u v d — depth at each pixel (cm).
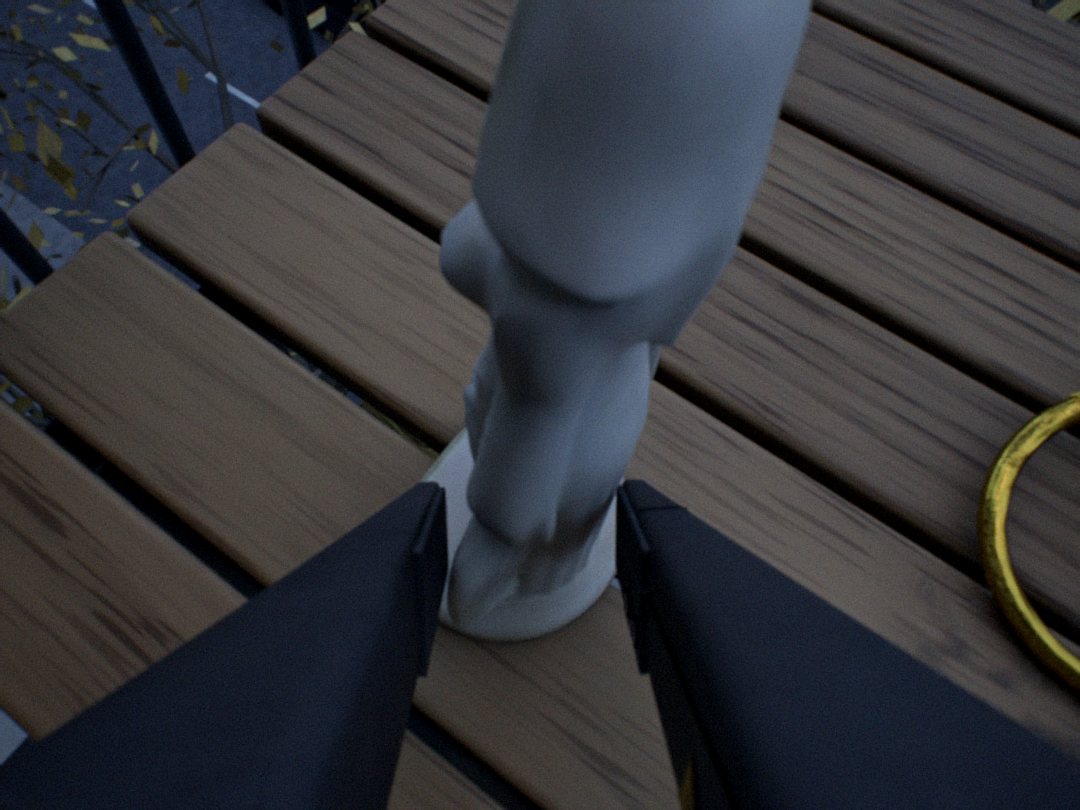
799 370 20.3
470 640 17.0
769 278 21.5
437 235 22.4
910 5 26.7
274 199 22.1
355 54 24.7
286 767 6.0
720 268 6.8
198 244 21.3
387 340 20.2
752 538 18.3
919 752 6.0
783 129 24.0
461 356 20.1
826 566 18.1
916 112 24.5
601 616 17.4
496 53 24.9
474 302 7.7
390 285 20.9
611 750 16.2
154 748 6.2
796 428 19.6
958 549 18.5
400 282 21.0
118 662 16.6
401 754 16.0
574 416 8.1
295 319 20.4
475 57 24.8
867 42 25.8
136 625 16.9
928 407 20.0
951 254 22.1
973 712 6.5
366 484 18.5
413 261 21.3
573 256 5.7
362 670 7.6
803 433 19.5
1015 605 17.2
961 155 23.8
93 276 20.7
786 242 22.1
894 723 6.4
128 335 20.0
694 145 5.2
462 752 17.3
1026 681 17.1
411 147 23.1
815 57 25.4
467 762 17.2
